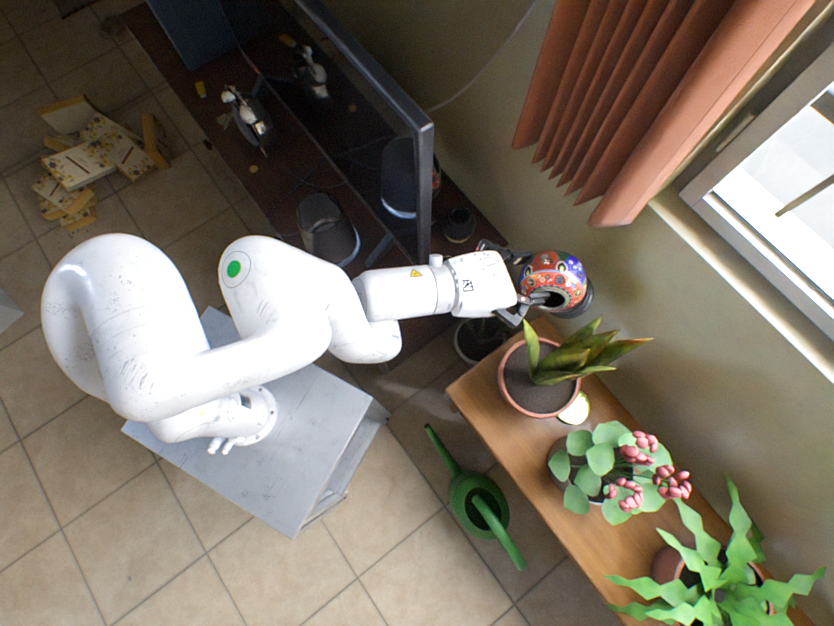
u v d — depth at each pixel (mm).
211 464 873
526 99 574
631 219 618
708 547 747
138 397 339
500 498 1173
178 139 1751
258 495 855
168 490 1372
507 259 729
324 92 691
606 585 876
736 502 747
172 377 345
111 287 361
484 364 1008
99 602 1286
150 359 343
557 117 573
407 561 1304
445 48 811
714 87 387
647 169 499
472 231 924
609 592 872
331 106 705
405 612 1266
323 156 1032
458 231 911
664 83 430
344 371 1471
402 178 628
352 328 570
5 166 1726
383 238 913
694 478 1019
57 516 1355
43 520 1352
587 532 904
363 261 957
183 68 1118
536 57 637
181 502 1361
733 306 611
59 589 1297
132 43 1898
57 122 1708
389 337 661
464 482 1194
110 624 1269
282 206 999
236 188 1682
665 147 463
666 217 622
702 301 655
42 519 1353
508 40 599
